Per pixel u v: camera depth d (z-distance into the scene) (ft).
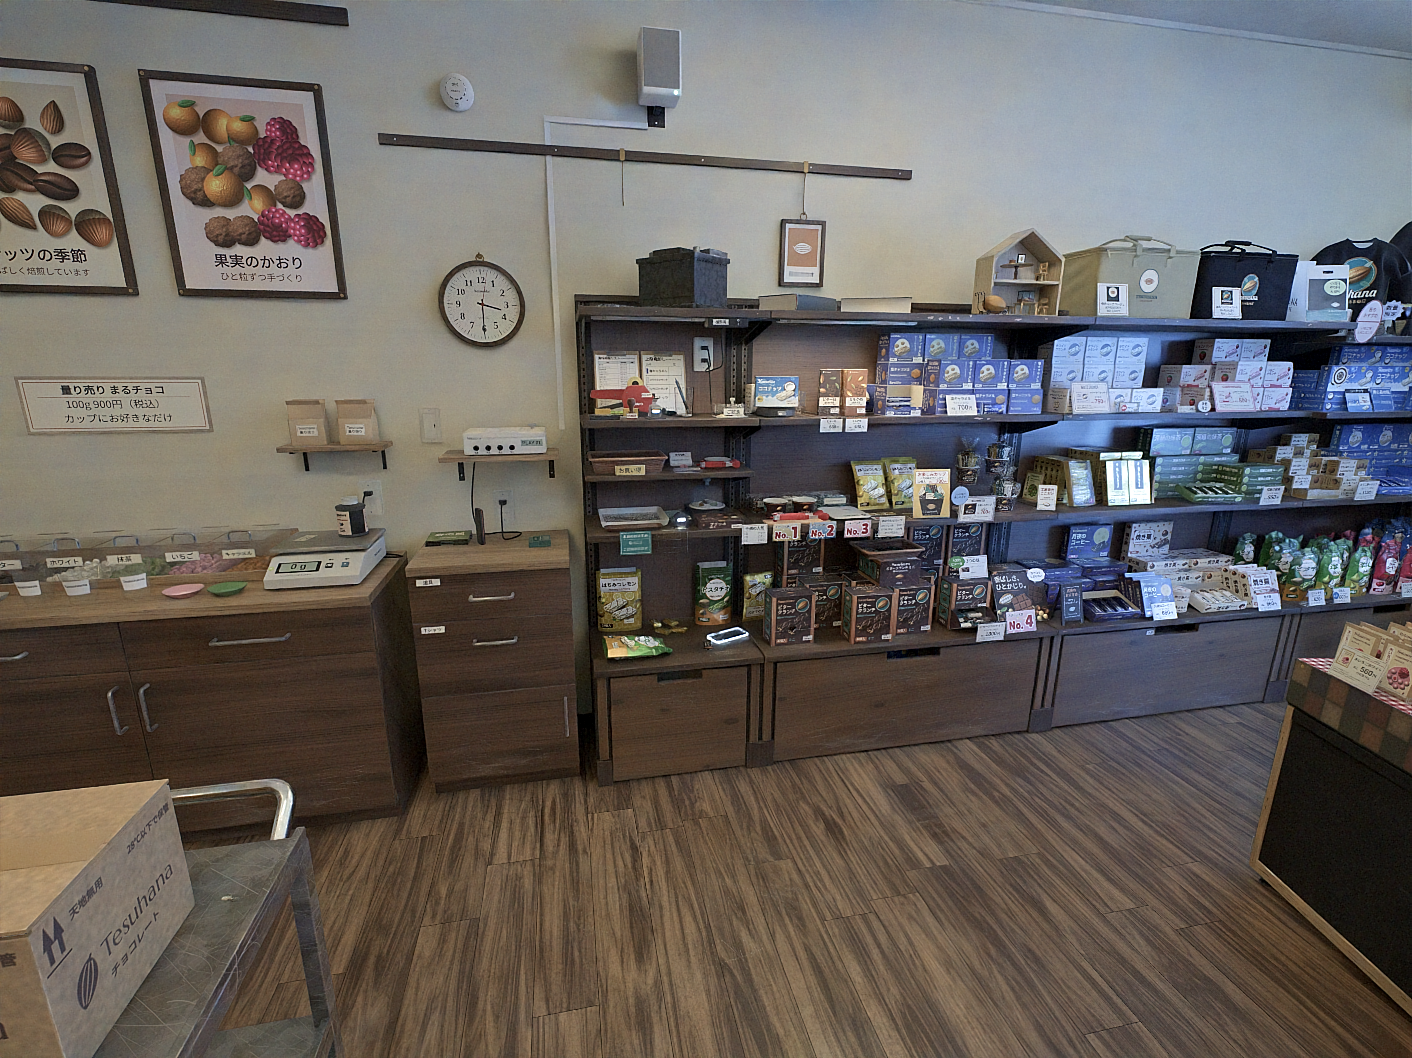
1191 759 8.253
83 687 6.013
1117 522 9.902
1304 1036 4.842
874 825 7.048
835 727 8.175
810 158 7.790
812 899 6.068
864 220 8.097
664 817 7.161
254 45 6.451
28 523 7.021
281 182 6.725
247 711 6.370
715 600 8.473
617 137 7.310
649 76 6.817
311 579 6.450
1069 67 8.172
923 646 8.053
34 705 5.964
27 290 6.478
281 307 7.030
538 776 7.759
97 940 2.158
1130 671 8.962
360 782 6.778
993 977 5.300
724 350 8.056
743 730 7.908
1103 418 8.296
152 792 2.487
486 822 7.073
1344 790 5.379
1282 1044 4.784
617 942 5.609
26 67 6.082
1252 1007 5.060
